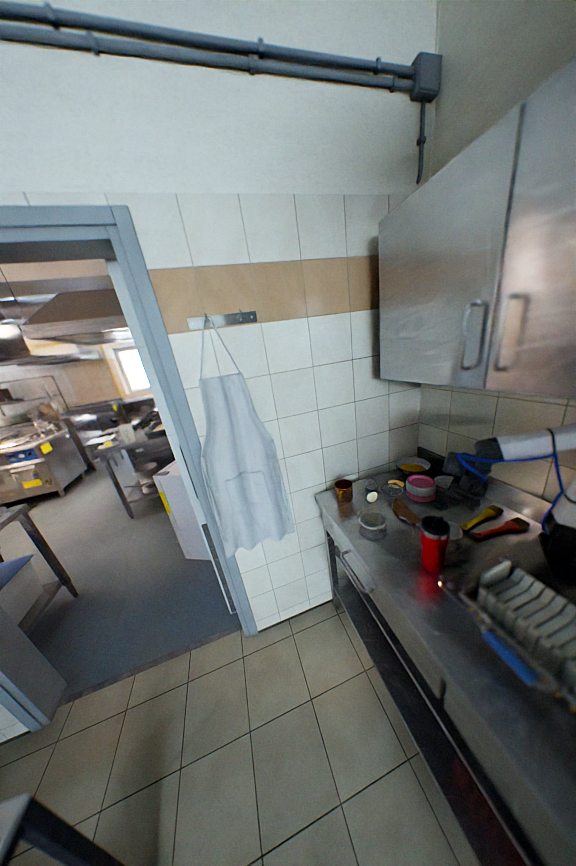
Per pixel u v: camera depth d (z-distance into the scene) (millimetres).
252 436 1035
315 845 823
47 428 3779
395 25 810
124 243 758
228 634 1492
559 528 692
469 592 688
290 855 813
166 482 1809
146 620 1653
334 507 1138
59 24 610
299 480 1238
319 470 1257
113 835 897
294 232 899
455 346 695
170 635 1538
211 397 945
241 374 955
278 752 1026
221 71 720
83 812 955
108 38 626
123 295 939
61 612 1807
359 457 1311
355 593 1391
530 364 539
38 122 647
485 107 774
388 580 763
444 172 614
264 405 1064
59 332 2632
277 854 818
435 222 665
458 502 1048
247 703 1185
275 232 881
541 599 618
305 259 939
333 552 1365
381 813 861
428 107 911
